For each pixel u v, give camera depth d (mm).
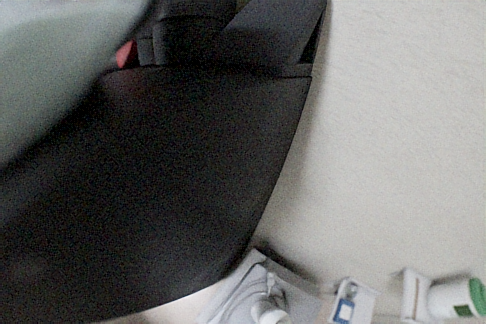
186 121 53
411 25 64
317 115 246
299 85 156
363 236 312
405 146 156
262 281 424
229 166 105
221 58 139
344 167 264
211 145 75
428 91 93
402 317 132
